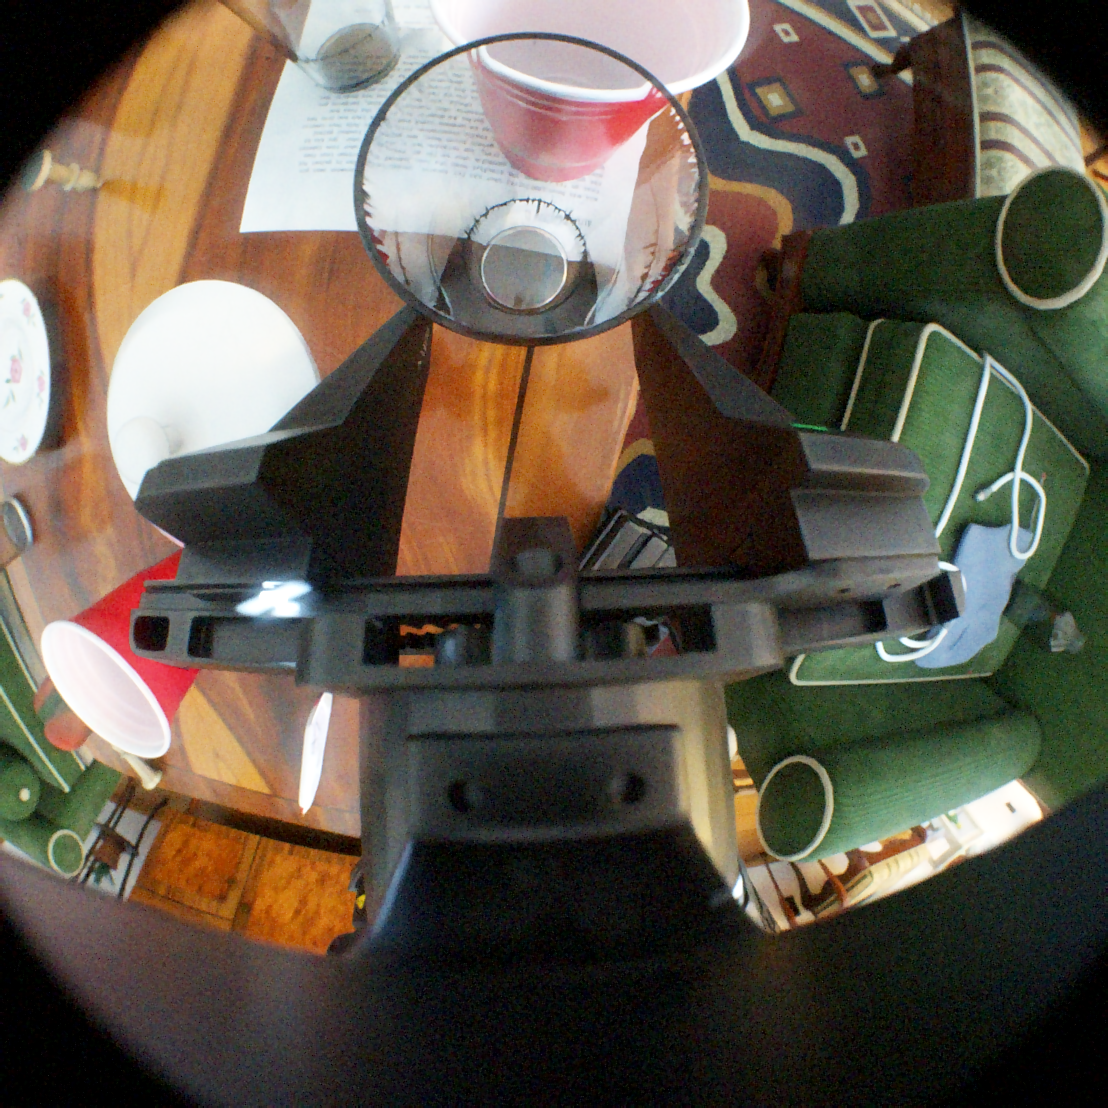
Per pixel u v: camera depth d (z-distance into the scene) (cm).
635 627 6.4
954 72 25.9
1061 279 15.8
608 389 22.9
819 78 44.9
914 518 5.8
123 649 14.0
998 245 20.6
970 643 47.4
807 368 49.4
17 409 14.9
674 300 66.3
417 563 26.2
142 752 16.1
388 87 13.4
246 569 6.0
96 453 19.0
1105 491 40.3
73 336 15.1
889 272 35.1
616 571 7.3
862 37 37.8
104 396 17.6
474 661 5.7
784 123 50.7
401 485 10.2
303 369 9.2
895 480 5.6
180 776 34.0
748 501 7.1
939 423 34.3
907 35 35.1
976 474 37.4
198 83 10.0
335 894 96.1
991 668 56.4
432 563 26.3
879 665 48.5
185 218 14.3
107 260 13.7
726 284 65.5
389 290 19.0
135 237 13.7
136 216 13.1
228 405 8.5
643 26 9.1
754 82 46.5
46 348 13.4
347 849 132.6
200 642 6.5
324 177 15.3
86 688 15.4
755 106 49.1
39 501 18.9
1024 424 35.4
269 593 6.3
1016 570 43.3
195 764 33.1
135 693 18.4
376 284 18.7
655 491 82.0
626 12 8.7
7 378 13.6
